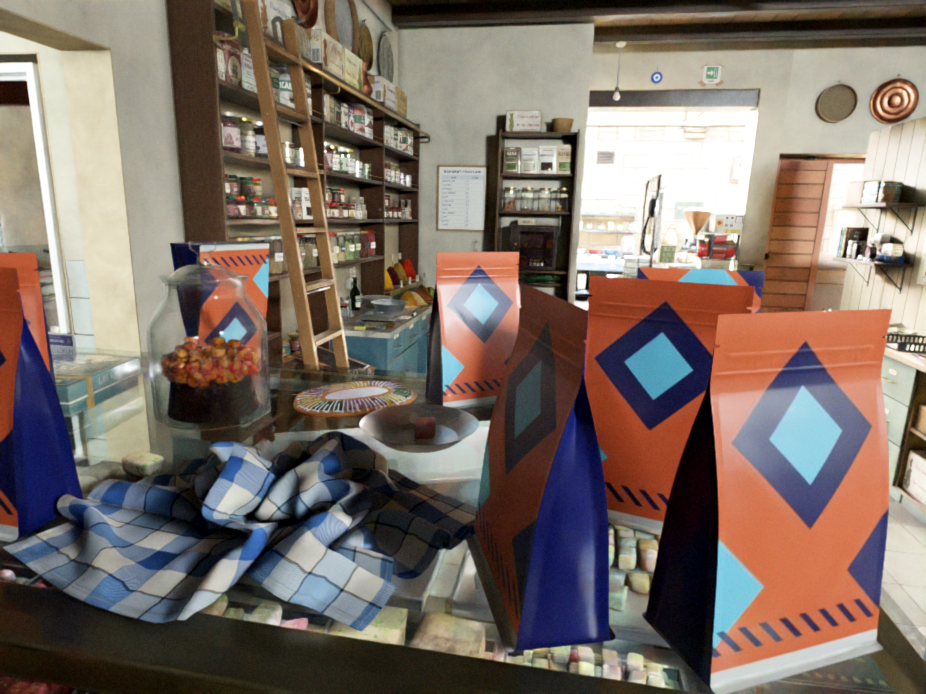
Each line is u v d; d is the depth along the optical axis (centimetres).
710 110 601.1
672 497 38.2
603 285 54.6
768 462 35.3
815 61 554.6
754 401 35.3
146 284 231.9
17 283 47.8
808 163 591.2
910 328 393.4
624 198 1142.1
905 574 269.2
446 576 258.6
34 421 50.2
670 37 528.5
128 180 218.9
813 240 607.4
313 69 294.9
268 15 273.7
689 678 99.4
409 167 546.2
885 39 540.6
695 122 1075.4
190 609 40.2
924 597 252.8
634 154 1122.0
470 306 86.5
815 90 559.8
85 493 100.1
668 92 587.1
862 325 37.4
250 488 49.3
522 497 39.2
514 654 102.5
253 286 97.6
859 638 39.4
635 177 1130.5
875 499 38.3
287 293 347.5
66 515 51.9
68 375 81.4
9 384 48.4
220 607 104.0
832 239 1078.0
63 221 226.8
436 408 80.2
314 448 57.2
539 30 502.5
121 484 55.7
